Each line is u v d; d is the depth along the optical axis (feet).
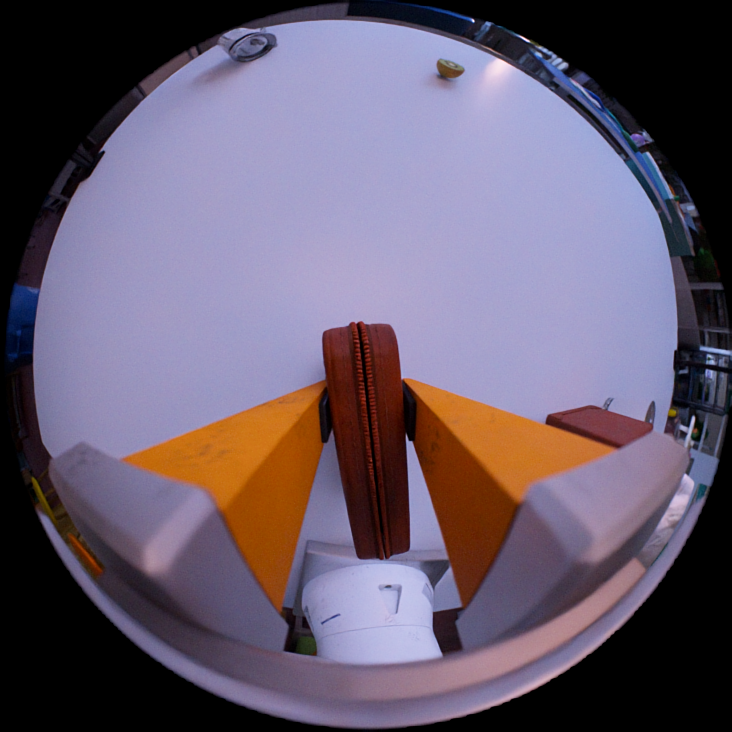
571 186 0.661
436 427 0.172
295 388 0.609
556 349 0.698
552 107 0.607
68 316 0.445
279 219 0.560
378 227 0.594
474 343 0.655
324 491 0.644
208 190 0.516
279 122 0.510
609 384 0.770
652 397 0.902
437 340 0.641
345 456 0.257
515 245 0.645
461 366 0.656
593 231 0.693
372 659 0.275
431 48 0.478
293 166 0.544
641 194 0.804
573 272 0.686
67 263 0.400
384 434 0.259
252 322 0.580
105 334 0.504
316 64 0.462
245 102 0.467
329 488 0.645
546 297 0.676
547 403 0.713
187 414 0.577
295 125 0.521
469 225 0.622
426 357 0.641
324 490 0.644
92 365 0.500
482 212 0.623
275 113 0.500
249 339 0.583
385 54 0.479
